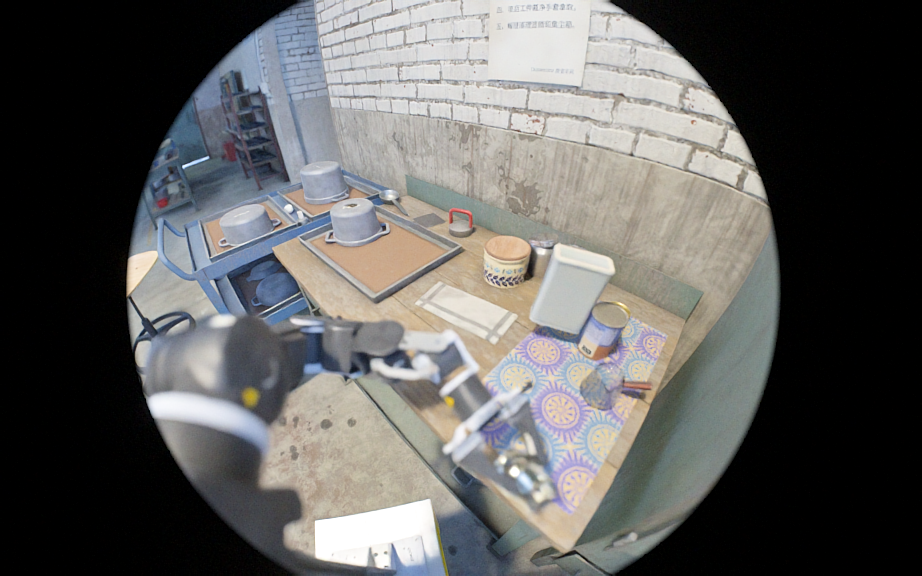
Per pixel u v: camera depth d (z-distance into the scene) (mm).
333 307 759
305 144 2576
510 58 723
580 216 815
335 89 1409
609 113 630
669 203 628
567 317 589
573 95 667
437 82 942
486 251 779
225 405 175
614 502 540
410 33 908
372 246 986
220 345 188
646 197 660
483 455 338
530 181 879
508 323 701
